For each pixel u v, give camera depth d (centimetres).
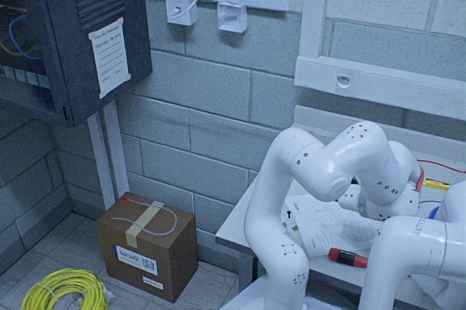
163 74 172.8
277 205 92.4
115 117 194.4
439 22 122.3
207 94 168.6
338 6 131.6
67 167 231.5
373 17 128.9
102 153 209.1
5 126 196.6
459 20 119.9
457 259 62.4
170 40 163.4
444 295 81.7
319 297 111.0
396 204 90.8
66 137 219.0
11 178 206.6
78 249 228.9
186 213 199.3
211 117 173.5
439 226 64.9
